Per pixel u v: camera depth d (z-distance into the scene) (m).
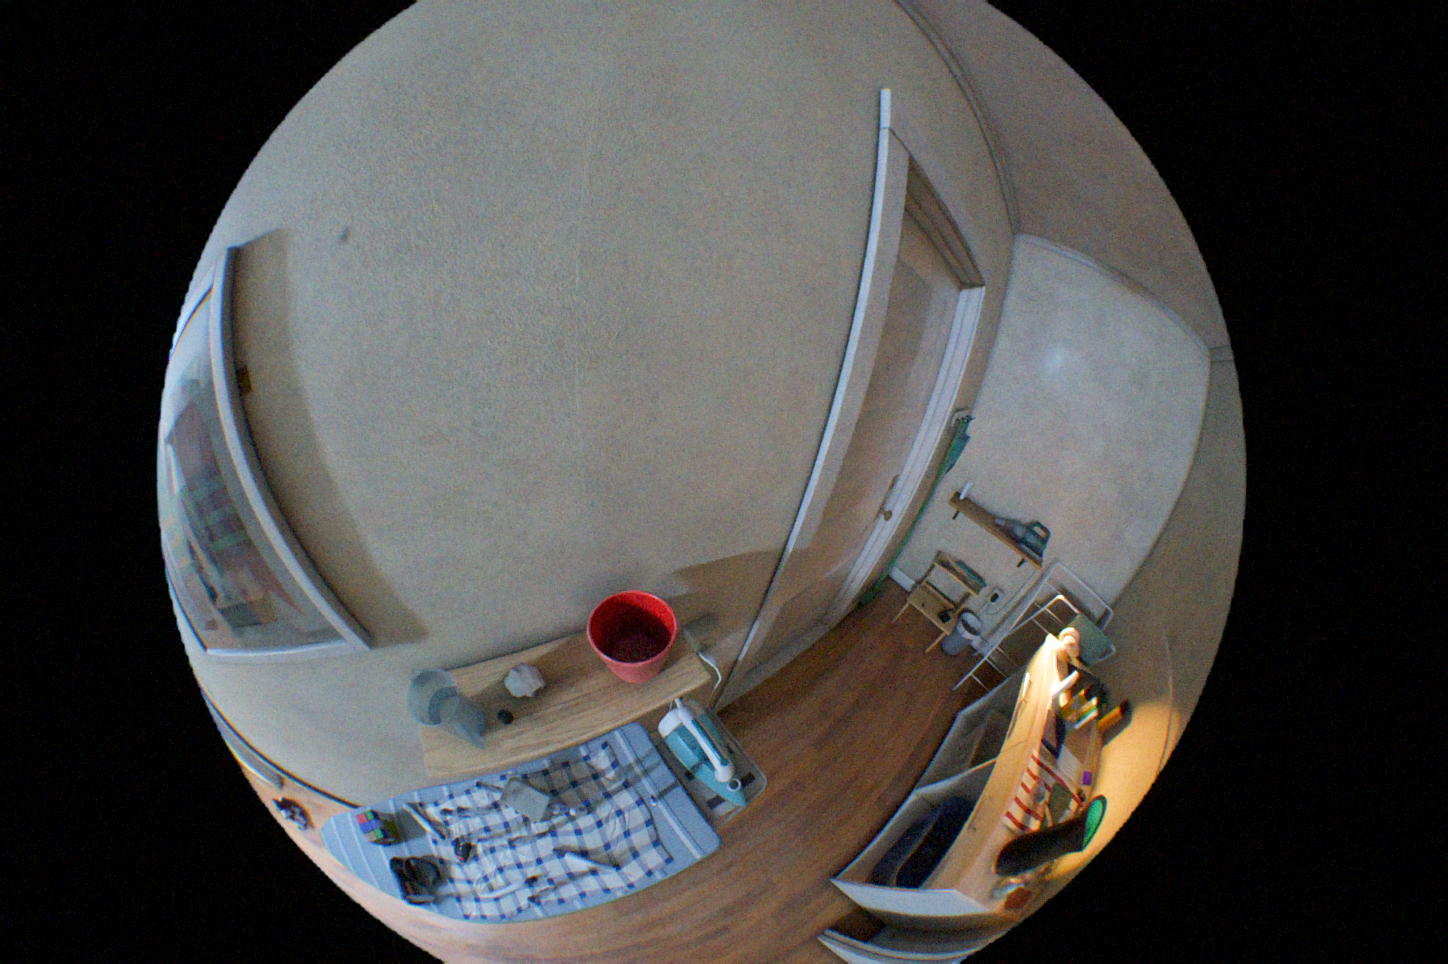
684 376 0.301
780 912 0.380
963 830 0.294
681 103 0.144
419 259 0.123
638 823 0.362
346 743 0.187
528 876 0.194
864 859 0.533
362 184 0.059
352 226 0.073
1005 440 1.294
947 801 0.552
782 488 0.512
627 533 0.365
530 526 0.283
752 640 0.826
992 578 1.438
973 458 1.502
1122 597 0.550
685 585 0.496
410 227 0.106
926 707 1.221
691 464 0.367
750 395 0.365
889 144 0.232
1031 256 0.812
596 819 0.353
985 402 1.363
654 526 0.385
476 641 0.304
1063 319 0.787
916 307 0.675
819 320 0.365
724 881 0.546
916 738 1.068
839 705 1.310
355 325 0.112
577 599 0.372
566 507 0.298
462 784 0.320
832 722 1.227
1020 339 1.065
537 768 0.419
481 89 0.066
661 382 0.291
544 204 0.153
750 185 0.221
